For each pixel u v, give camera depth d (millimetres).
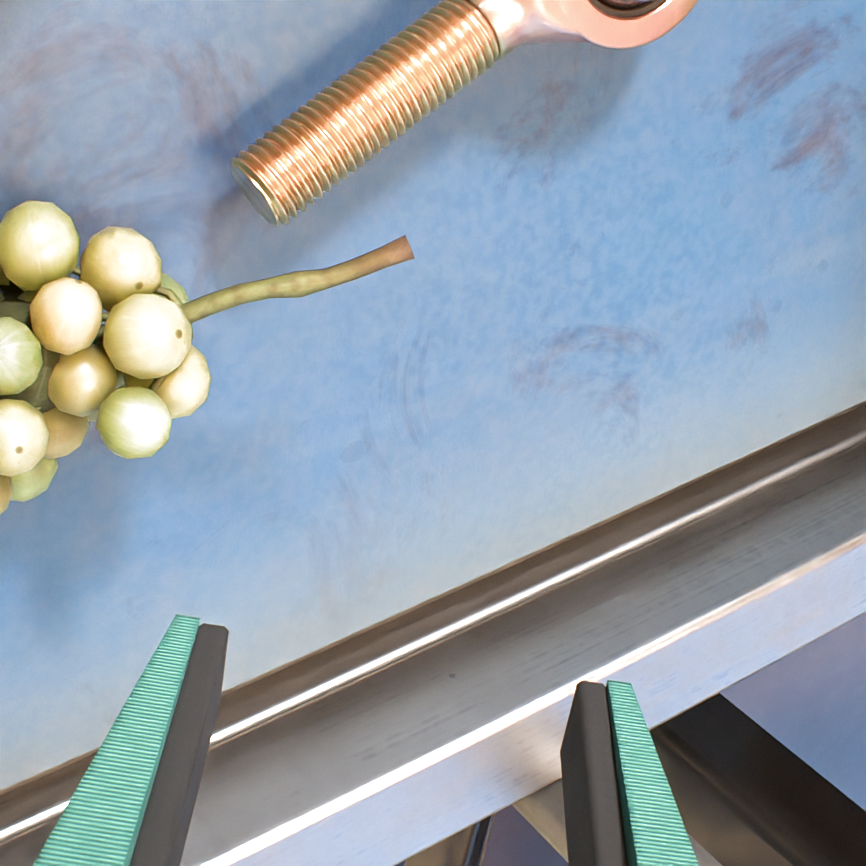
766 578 392
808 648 931
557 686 363
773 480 430
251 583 337
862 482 424
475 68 285
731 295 382
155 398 250
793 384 411
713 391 394
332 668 373
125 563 316
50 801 340
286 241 304
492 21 283
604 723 98
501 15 283
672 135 348
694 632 380
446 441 351
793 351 405
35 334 245
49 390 250
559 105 327
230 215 294
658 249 361
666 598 387
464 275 333
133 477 308
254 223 298
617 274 358
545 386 360
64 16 259
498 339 346
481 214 328
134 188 281
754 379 401
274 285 258
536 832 859
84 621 316
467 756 352
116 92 271
